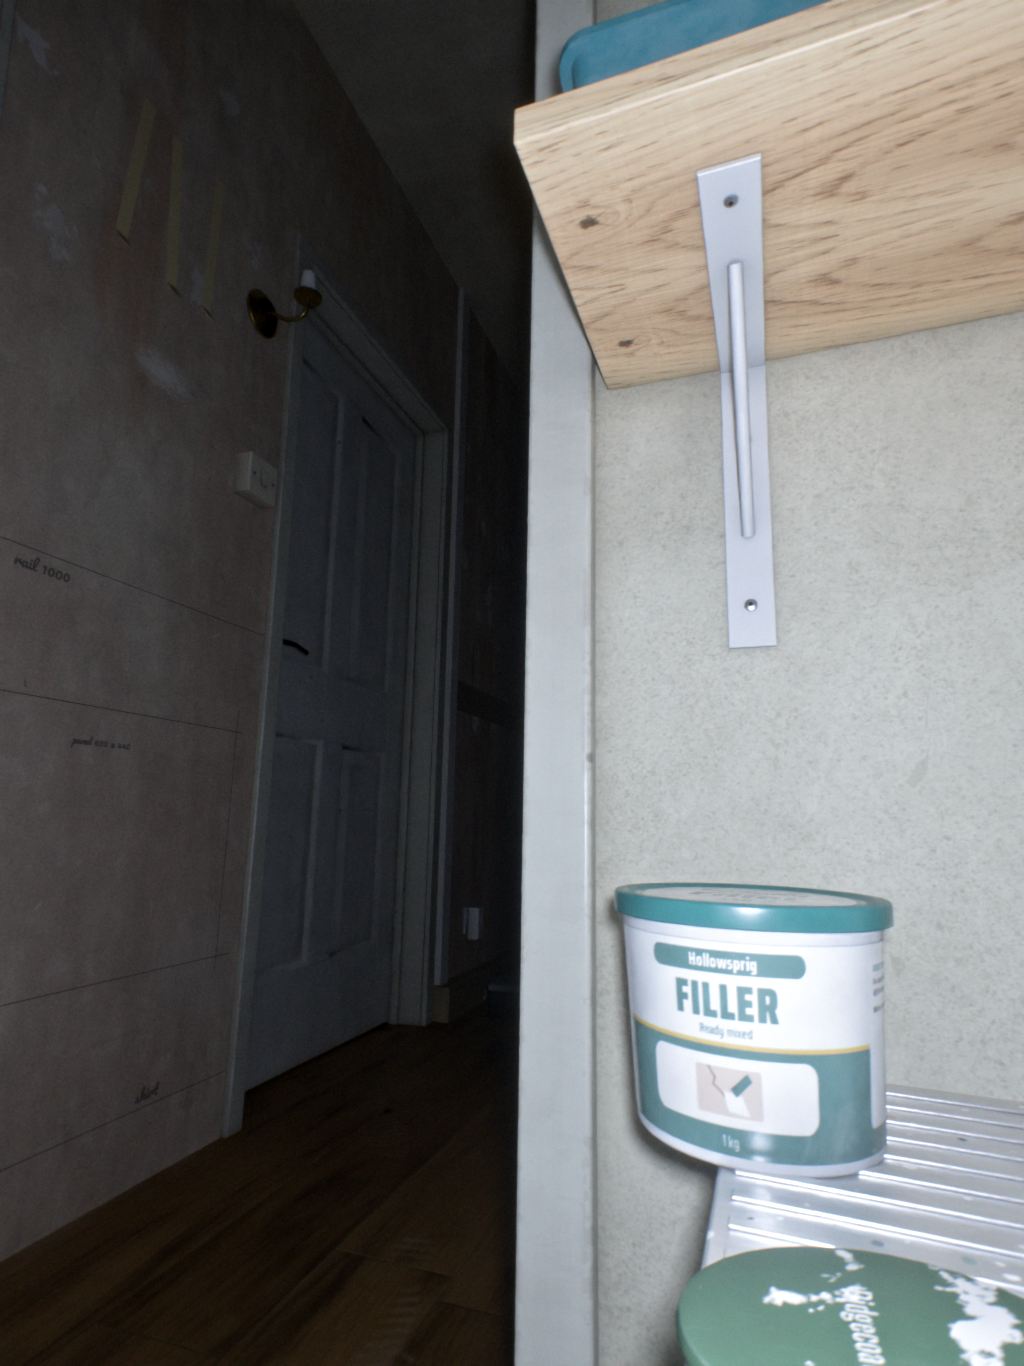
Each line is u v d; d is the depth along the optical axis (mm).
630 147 336
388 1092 1694
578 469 498
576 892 448
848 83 308
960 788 406
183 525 1420
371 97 2085
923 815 410
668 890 344
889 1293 186
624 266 405
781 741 441
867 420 457
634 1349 412
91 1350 883
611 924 455
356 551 2225
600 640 490
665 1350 407
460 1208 1196
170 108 1450
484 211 2446
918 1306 181
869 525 446
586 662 472
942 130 328
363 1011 2138
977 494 430
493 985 2364
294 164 1826
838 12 293
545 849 459
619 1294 419
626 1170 428
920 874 405
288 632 1885
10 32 1082
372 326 2115
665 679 471
